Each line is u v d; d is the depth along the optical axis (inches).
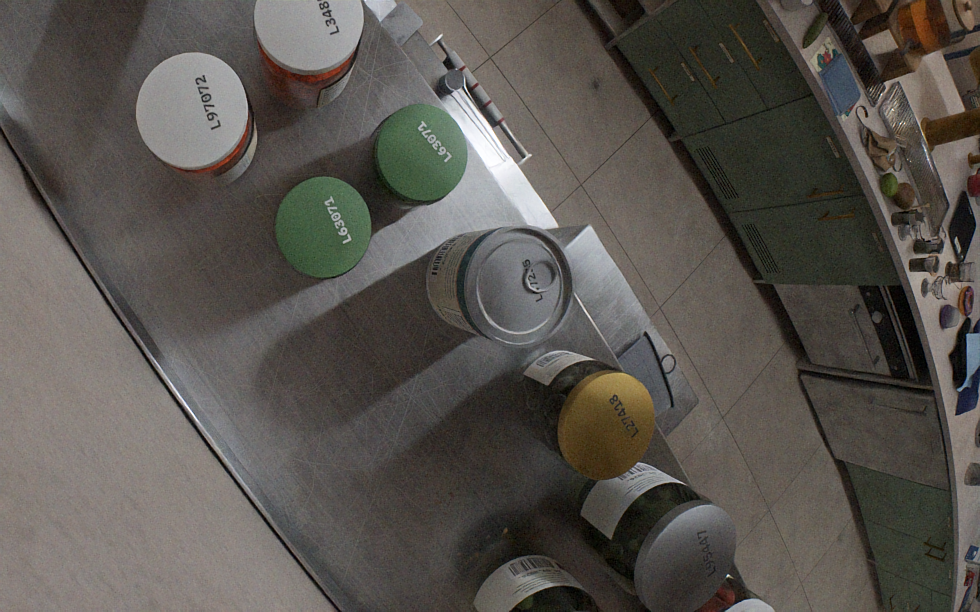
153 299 18.67
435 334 18.45
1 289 11.61
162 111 14.82
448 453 18.01
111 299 17.51
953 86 54.46
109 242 18.88
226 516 14.44
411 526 17.75
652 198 88.69
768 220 75.23
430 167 15.55
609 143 89.74
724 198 82.78
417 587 17.49
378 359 18.39
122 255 18.83
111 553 8.74
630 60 86.47
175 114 14.81
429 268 18.47
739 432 83.88
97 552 8.42
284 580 14.65
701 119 78.57
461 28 92.01
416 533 17.72
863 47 54.67
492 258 14.55
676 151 89.51
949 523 49.57
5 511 7.16
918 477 57.55
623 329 37.47
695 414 84.50
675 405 36.77
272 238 18.84
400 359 18.38
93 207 19.01
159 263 18.79
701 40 69.98
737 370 85.16
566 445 13.77
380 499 17.87
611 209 88.60
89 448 10.62
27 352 10.92
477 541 17.65
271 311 18.59
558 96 90.66
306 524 17.81
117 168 19.14
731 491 82.67
